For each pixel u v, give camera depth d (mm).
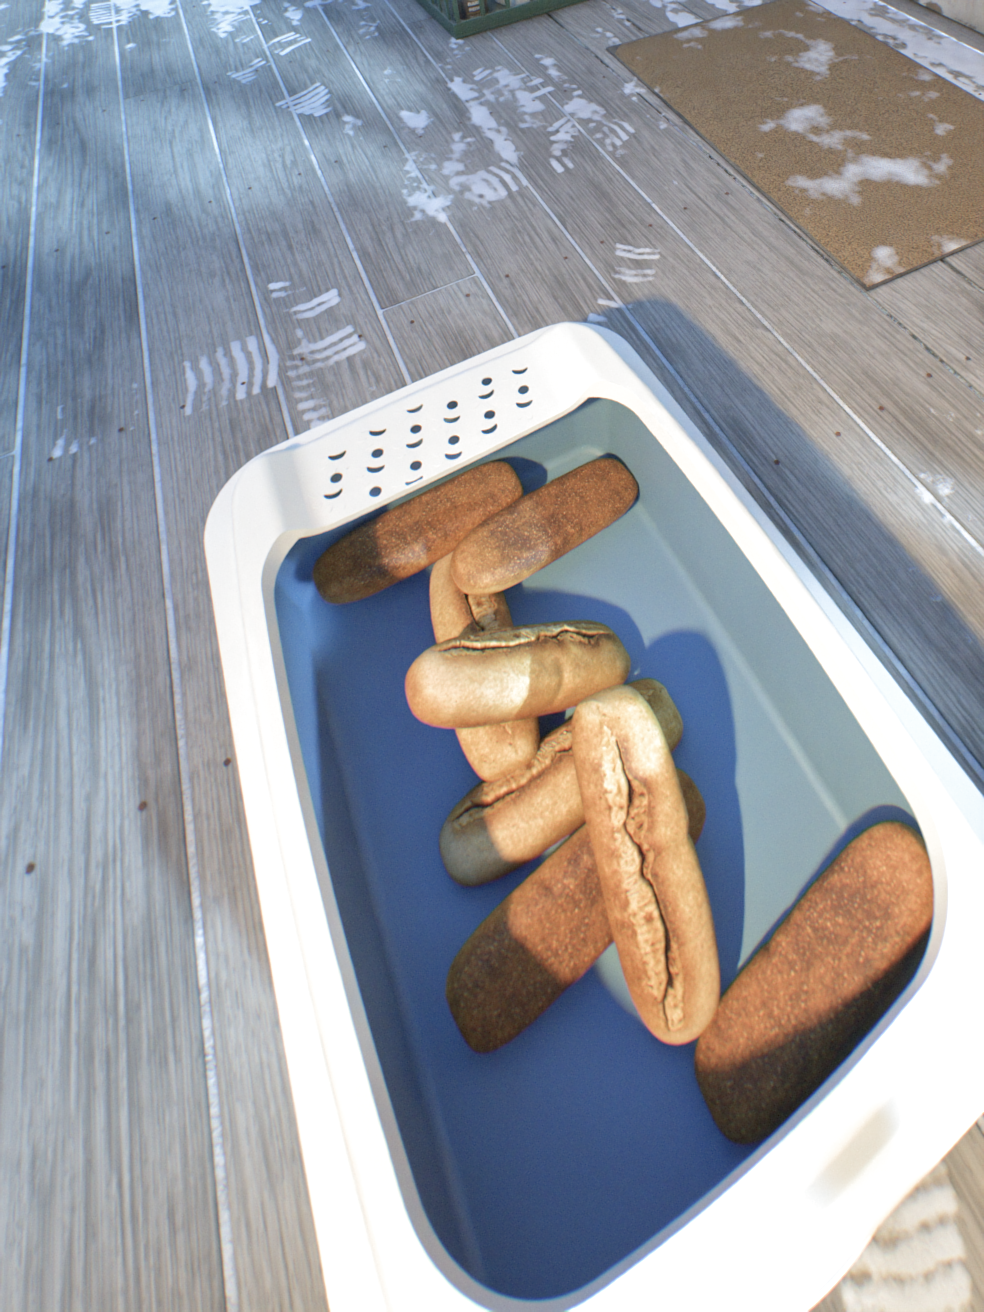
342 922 512
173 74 1605
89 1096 521
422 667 571
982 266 1058
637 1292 326
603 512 758
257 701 508
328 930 418
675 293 1050
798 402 906
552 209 1201
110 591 781
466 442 685
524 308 1044
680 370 951
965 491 811
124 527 834
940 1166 477
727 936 559
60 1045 540
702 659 699
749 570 638
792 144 1282
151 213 1249
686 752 646
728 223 1154
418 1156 462
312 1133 391
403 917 577
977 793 479
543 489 760
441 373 753
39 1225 481
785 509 807
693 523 711
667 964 504
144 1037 540
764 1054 477
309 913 424
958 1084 390
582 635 658
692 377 941
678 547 756
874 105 1357
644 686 648
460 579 683
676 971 500
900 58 1479
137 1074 527
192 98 1523
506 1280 453
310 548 748
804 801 616
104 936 582
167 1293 459
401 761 652
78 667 728
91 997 557
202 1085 521
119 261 1165
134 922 587
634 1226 465
